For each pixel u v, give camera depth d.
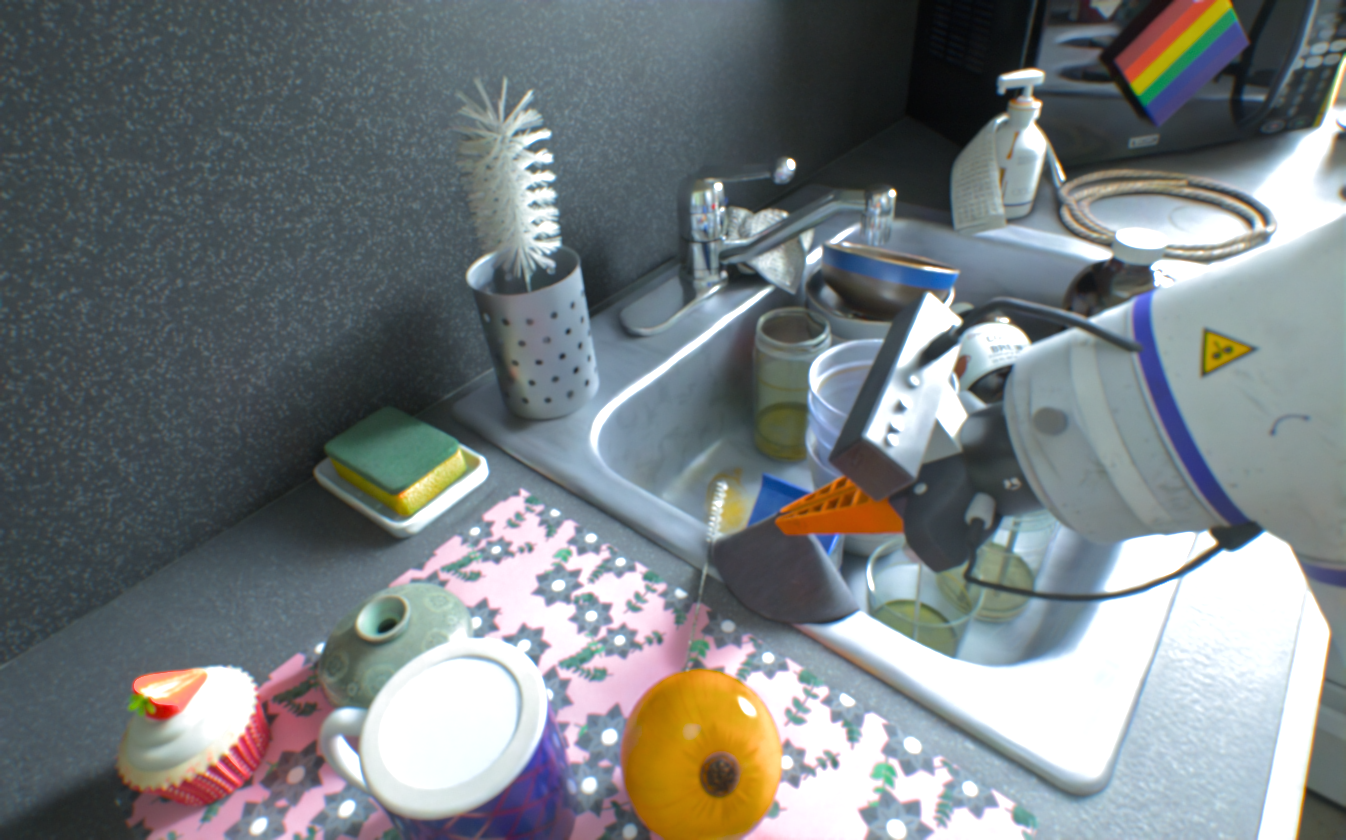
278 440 0.567
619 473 0.673
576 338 0.607
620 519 0.537
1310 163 0.957
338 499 0.578
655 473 0.724
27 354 0.428
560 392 0.622
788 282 0.806
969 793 0.367
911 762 0.382
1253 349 0.239
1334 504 0.234
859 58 1.044
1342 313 0.223
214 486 0.541
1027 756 0.377
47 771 0.414
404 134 0.559
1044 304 0.844
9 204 0.398
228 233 0.488
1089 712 0.395
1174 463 0.260
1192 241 0.812
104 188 0.428
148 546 0.519
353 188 0.543
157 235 0.457
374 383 0.615
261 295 0.519
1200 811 0.354
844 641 0.438
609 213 0.762
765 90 0.897
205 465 0.530
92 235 0.432
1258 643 0.422
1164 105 0.924
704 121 0.828
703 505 0.727
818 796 0.372
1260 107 0.947
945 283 0.718
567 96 0.666
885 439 0.304
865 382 0.355
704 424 0.767
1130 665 0.413
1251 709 0.392
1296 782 0.418
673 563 0.501
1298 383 0.230
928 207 0.936
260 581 0.516
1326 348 0.225
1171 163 0.992
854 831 0.357
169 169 0.450
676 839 0.325
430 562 0.517
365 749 0.310
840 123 1.068
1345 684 0.982
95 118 0.414
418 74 0.550
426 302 0.627
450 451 0.558
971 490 0.334
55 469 0.459
